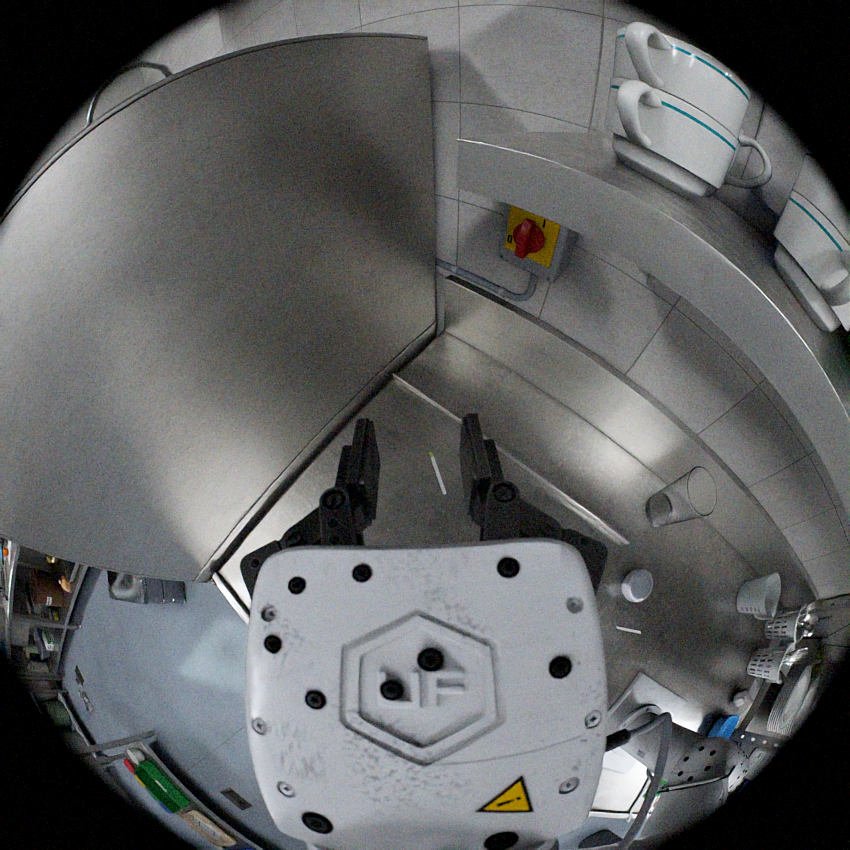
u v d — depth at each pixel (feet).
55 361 0.340
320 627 0.211
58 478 0.443
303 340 1.249
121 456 0.703
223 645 3.487
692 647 1.124
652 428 1.464
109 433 0.625
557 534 0.336
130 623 3.332
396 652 0.199
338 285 1.209
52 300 0.254
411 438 1.866
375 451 0.488
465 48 0.463
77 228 0.218
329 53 0.332
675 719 0.864
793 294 0.205
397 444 1.852
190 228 0.541
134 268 0.461
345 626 0.212
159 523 0.992
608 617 1.345
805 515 0.703
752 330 0.218
